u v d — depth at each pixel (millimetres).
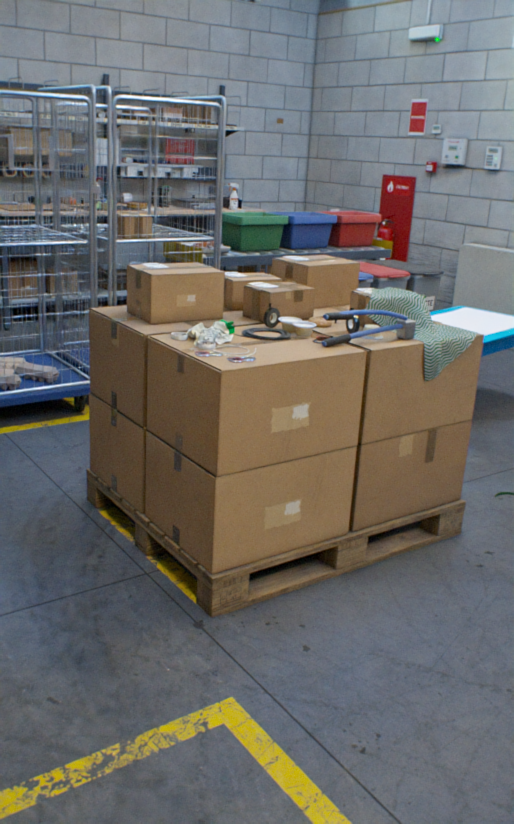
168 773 1908
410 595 2725
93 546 2945
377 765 1965
